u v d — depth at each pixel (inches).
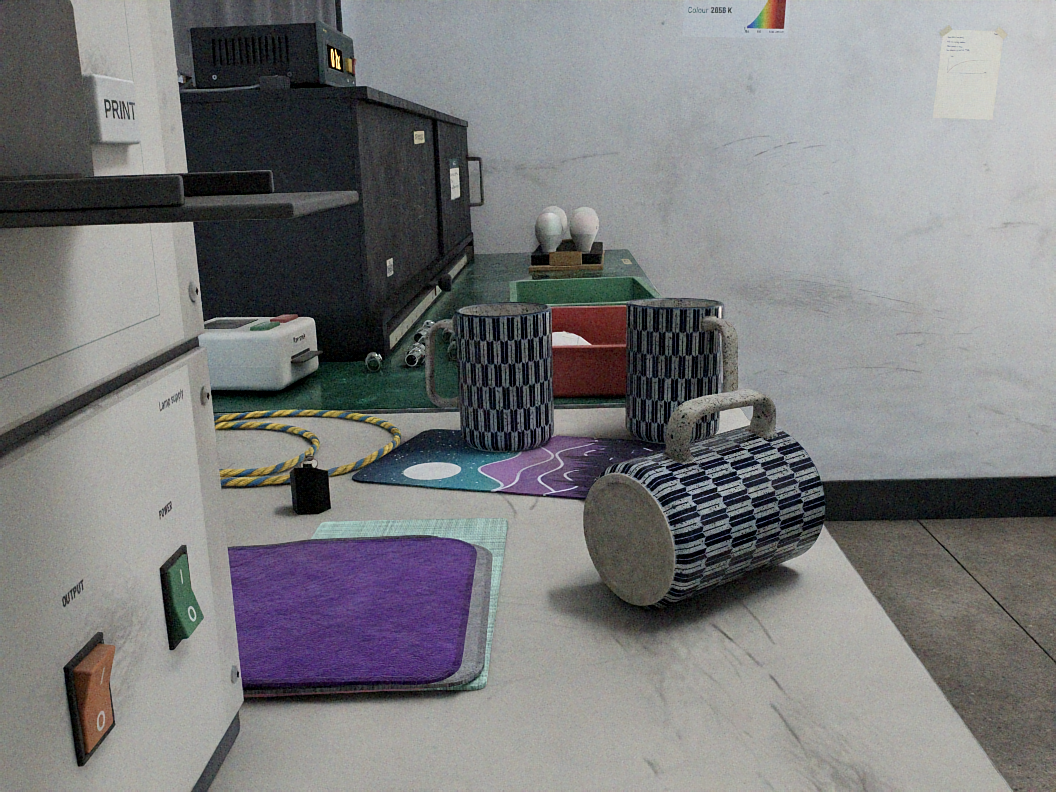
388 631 20.50
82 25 12.04
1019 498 109.22
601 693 18.73
